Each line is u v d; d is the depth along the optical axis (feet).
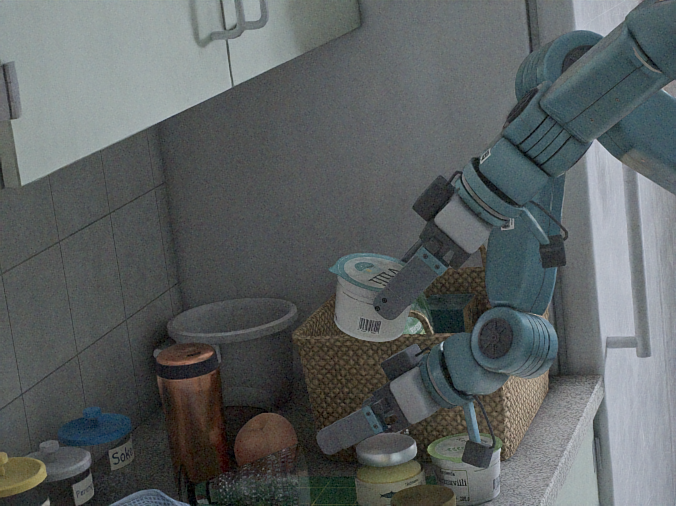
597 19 7.687
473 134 7.416
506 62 7.285
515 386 6.653
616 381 7.839
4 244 6.488
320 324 6.986
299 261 7.836
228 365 7.384
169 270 7.938
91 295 7.168
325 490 6.519
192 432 6.569
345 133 7.598
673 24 4.378
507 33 7.250
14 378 6.525
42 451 6.284
